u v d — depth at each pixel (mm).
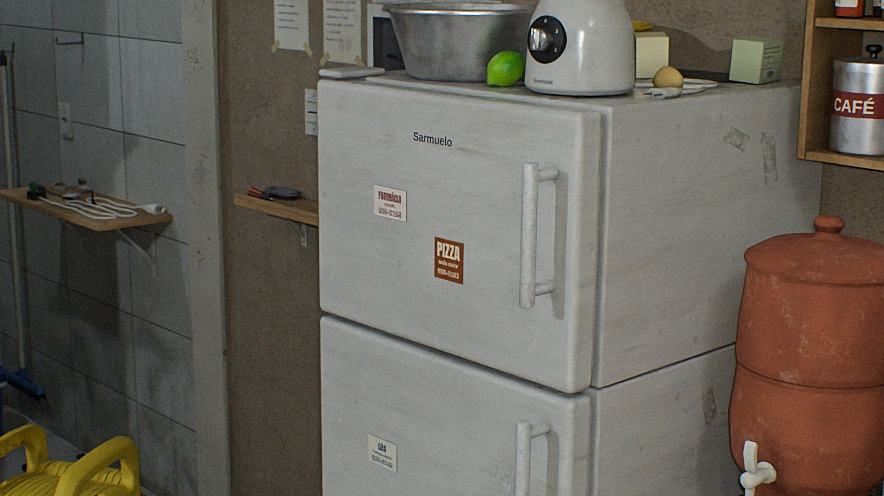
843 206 2227
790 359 1858
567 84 1894
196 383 3871
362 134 2114
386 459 2197
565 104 1863
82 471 2462
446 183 1981
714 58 2377
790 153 2142
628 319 1916
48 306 4643
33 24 4396
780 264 1860
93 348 4427
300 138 3360
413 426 2131
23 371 4771
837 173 2226
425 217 2030
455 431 2054
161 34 3790
